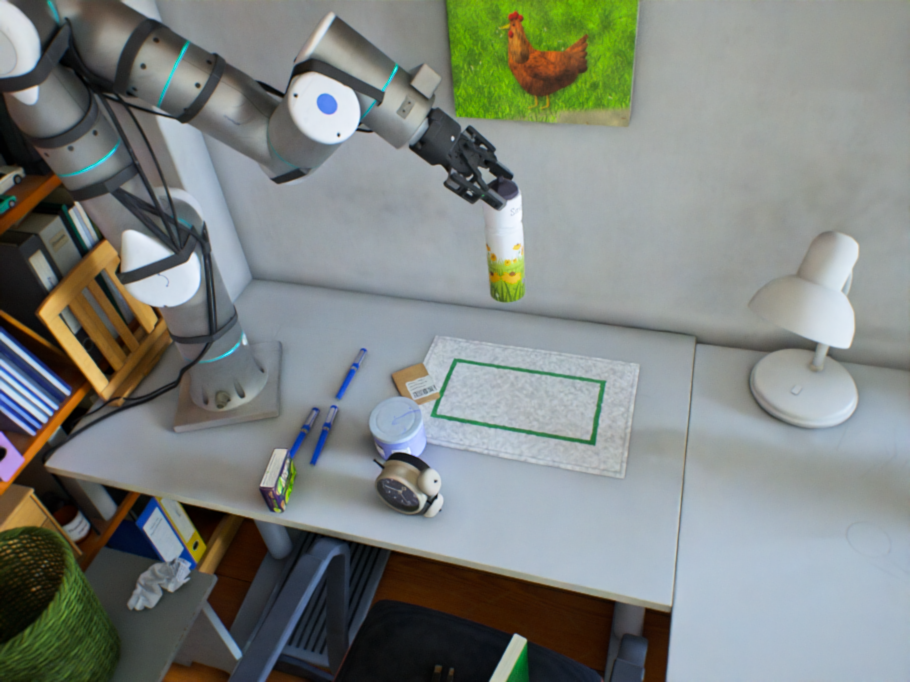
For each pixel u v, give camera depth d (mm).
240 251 1746
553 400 1430
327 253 1679
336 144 1018
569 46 1181
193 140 1524
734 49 1131
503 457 1348
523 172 1387
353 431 1425
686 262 1419
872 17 1049
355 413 1457
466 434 1389
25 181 1374
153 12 1364
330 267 1707
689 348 1502
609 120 1244
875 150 1174
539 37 1185
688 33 1134
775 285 1110
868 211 1246
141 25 988
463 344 1563
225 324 1378
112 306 1532
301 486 1343
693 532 1206
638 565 1174
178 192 1282
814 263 1086
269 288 1767
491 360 1522
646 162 1301
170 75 1006
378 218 1565
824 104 1148
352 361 1563
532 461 1331
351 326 1643
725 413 1375
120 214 1106
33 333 1403
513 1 1159
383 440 1307
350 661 1332
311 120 985
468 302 1657
